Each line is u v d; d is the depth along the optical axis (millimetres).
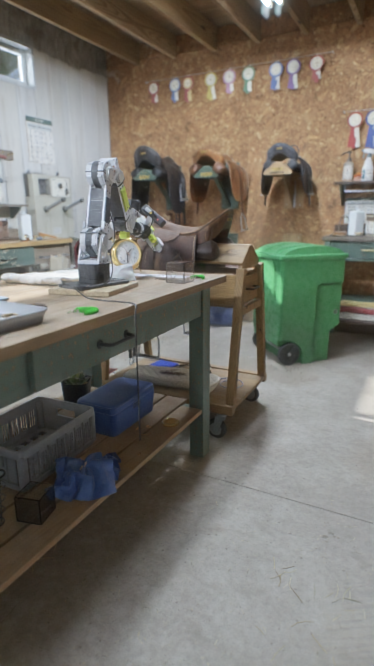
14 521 1254
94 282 1490
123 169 4695
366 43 3461
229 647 1142
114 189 1618
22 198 3775
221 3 3093
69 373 1141
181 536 1527
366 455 2018
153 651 1133
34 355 1029
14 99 3601
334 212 3841
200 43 4036
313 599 1279
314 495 1739
